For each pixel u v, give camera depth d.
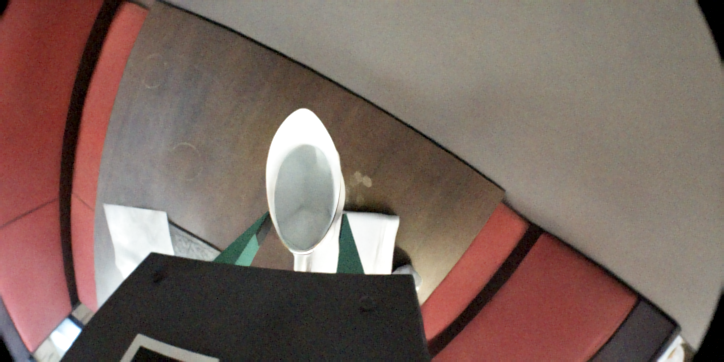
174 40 0.293
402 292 0.088
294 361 0.062
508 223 0.739
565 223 0.278
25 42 0.205
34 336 0.351
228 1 0.154
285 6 0.117
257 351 0.064
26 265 0.369
